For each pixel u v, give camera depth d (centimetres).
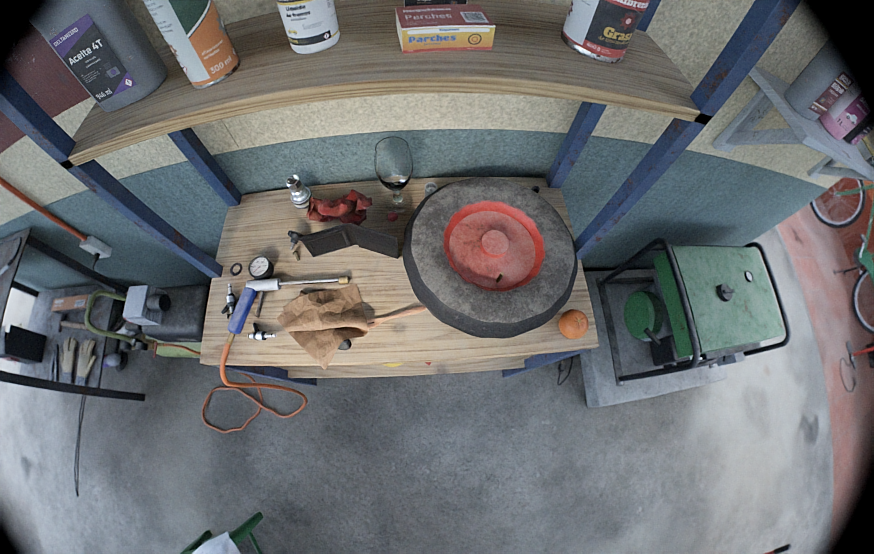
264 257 66.1
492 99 56.7
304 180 76.4
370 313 64.9
